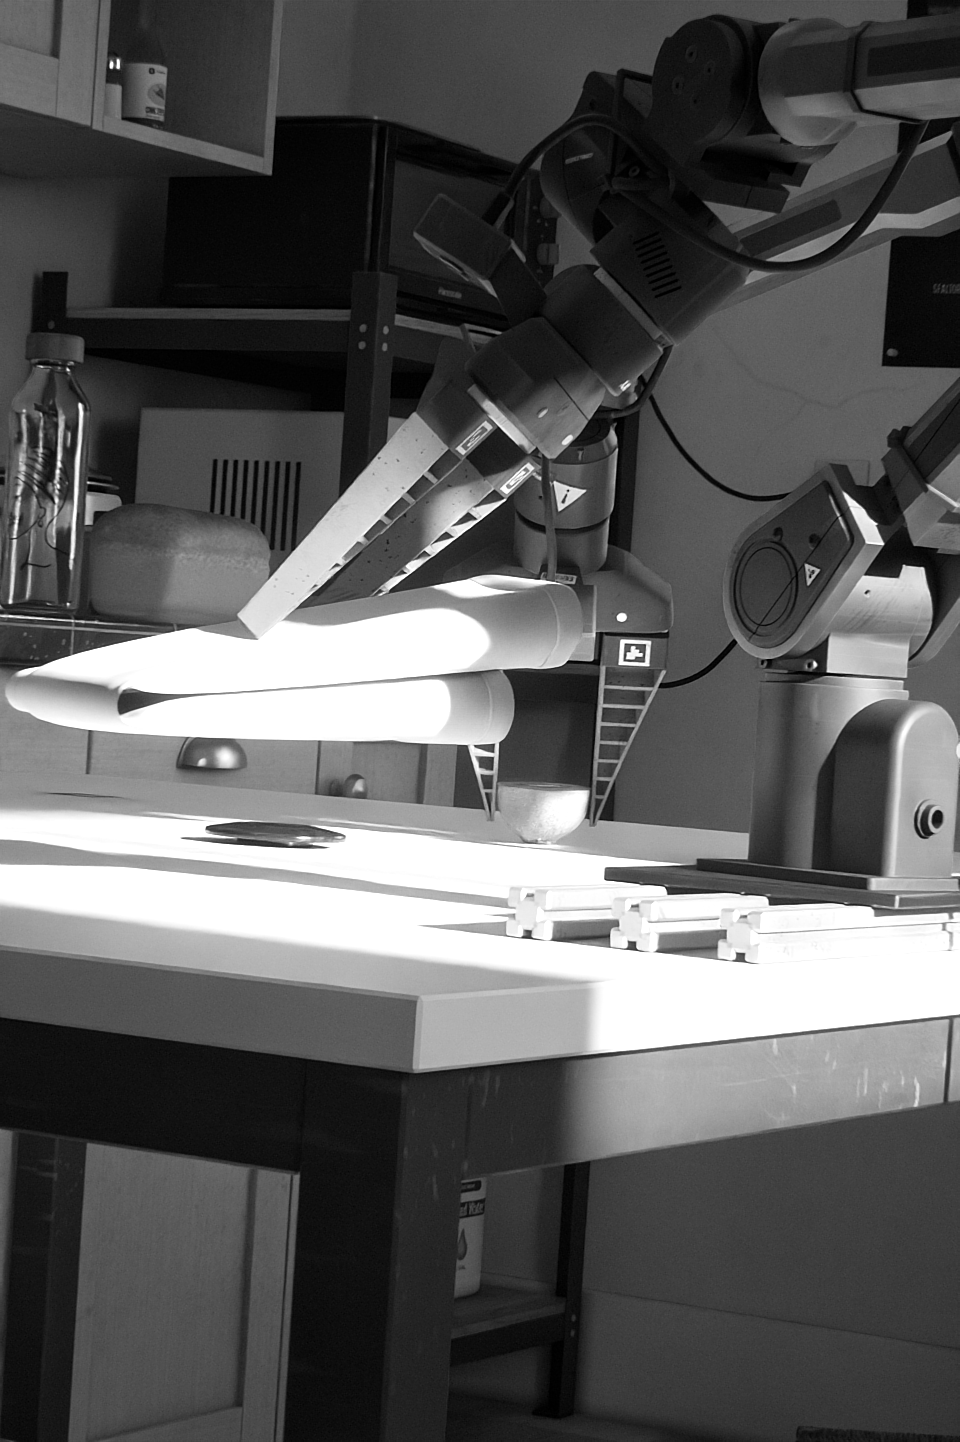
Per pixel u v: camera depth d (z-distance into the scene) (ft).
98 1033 4.232
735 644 14.194
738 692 14.493
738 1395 14.363
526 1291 14.805
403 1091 4.018
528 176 13.989
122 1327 11.274
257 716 5.325
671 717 14.642
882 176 6.804
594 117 5.554
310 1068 4.080
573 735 14.864
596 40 14.879
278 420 13.543
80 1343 11.052
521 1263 14.938
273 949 4.465
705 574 14.576
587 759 14.829
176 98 13.278
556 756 14.902
